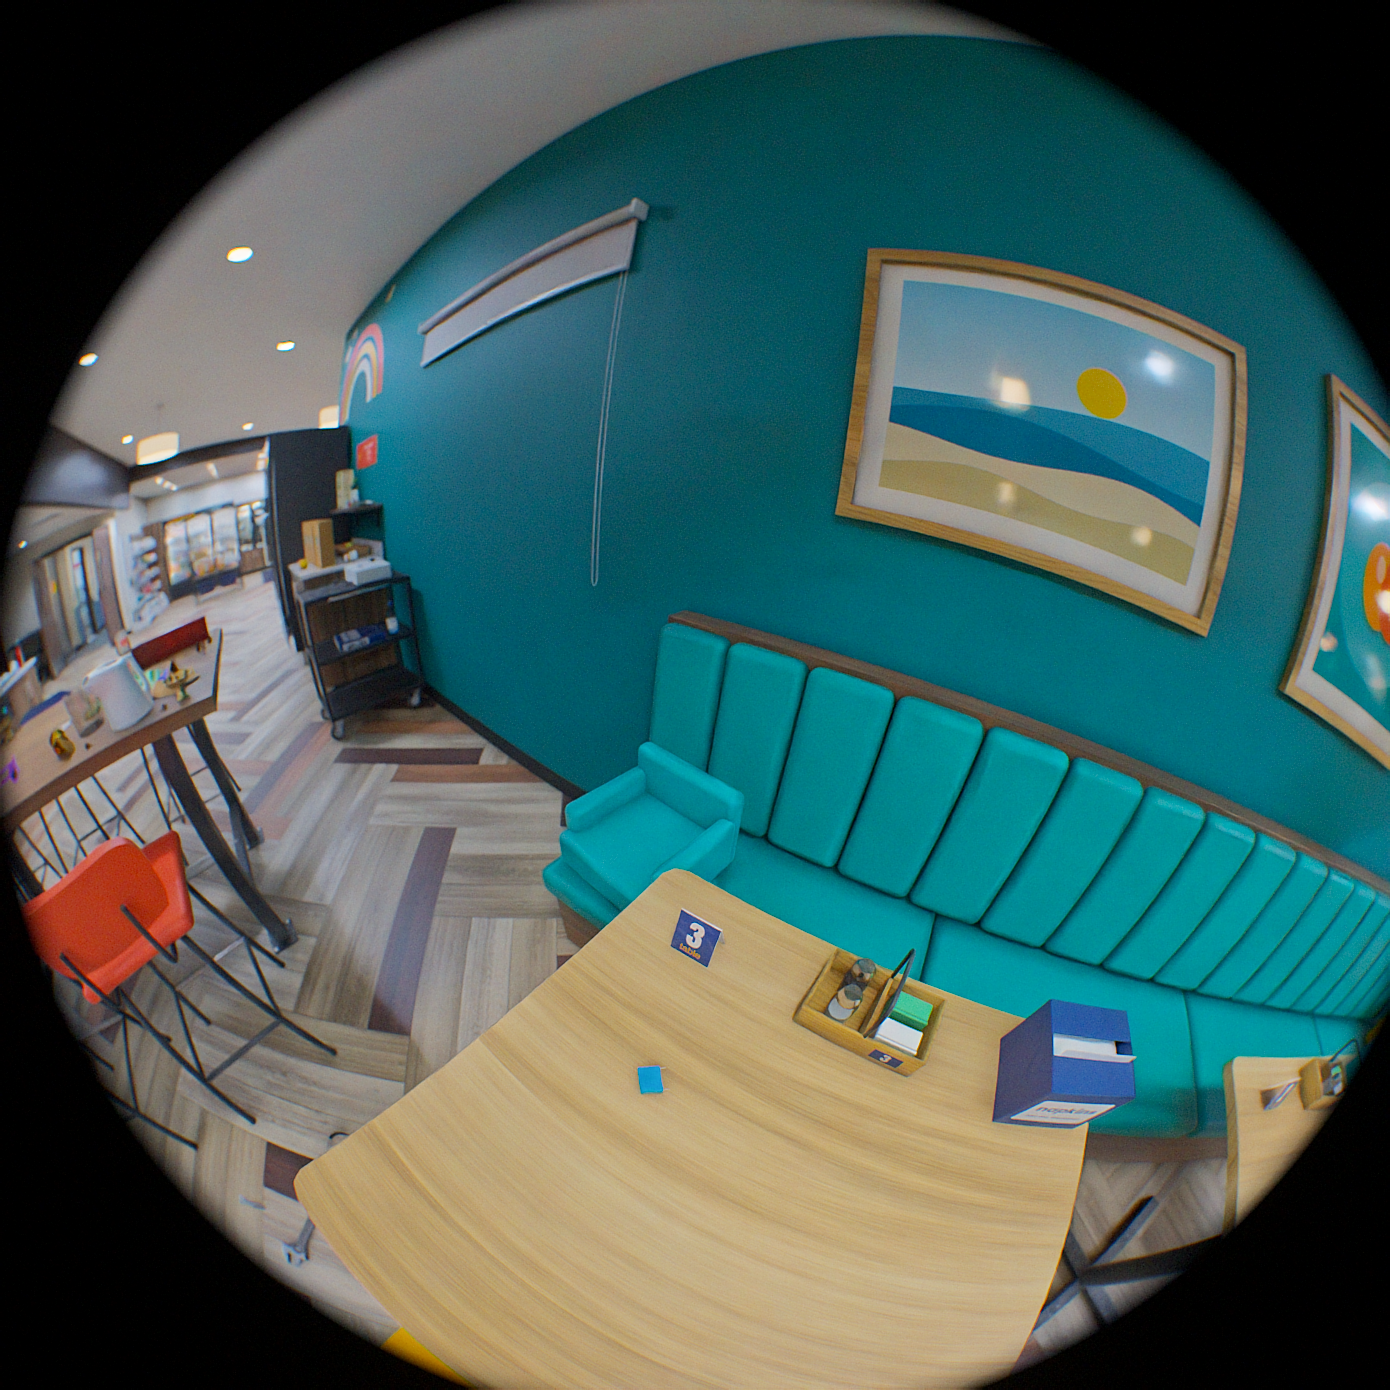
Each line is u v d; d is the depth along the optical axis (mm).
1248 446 314
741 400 873
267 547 6393
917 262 530
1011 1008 660
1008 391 580
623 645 1337
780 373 803
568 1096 318
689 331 853
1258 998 366
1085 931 693
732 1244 186
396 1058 688
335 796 1494
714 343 840
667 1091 344
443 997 911
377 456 1991
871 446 770
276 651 2729
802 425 832
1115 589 596
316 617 1937
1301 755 383
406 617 2294
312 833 1268
